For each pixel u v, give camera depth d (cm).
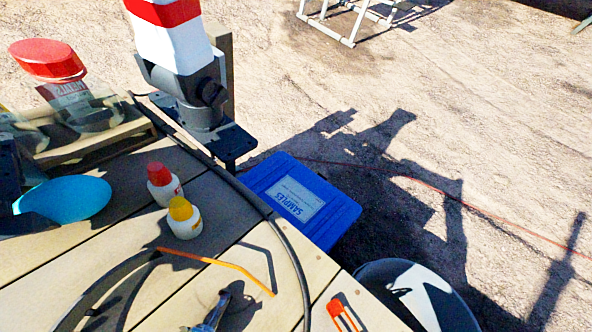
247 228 37.9
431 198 118.6
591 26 241.4
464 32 217.0
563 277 107.0
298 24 191.5
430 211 114.5
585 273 109.4
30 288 31.4
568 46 218.9
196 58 33.0
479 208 118.8
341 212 85.2
